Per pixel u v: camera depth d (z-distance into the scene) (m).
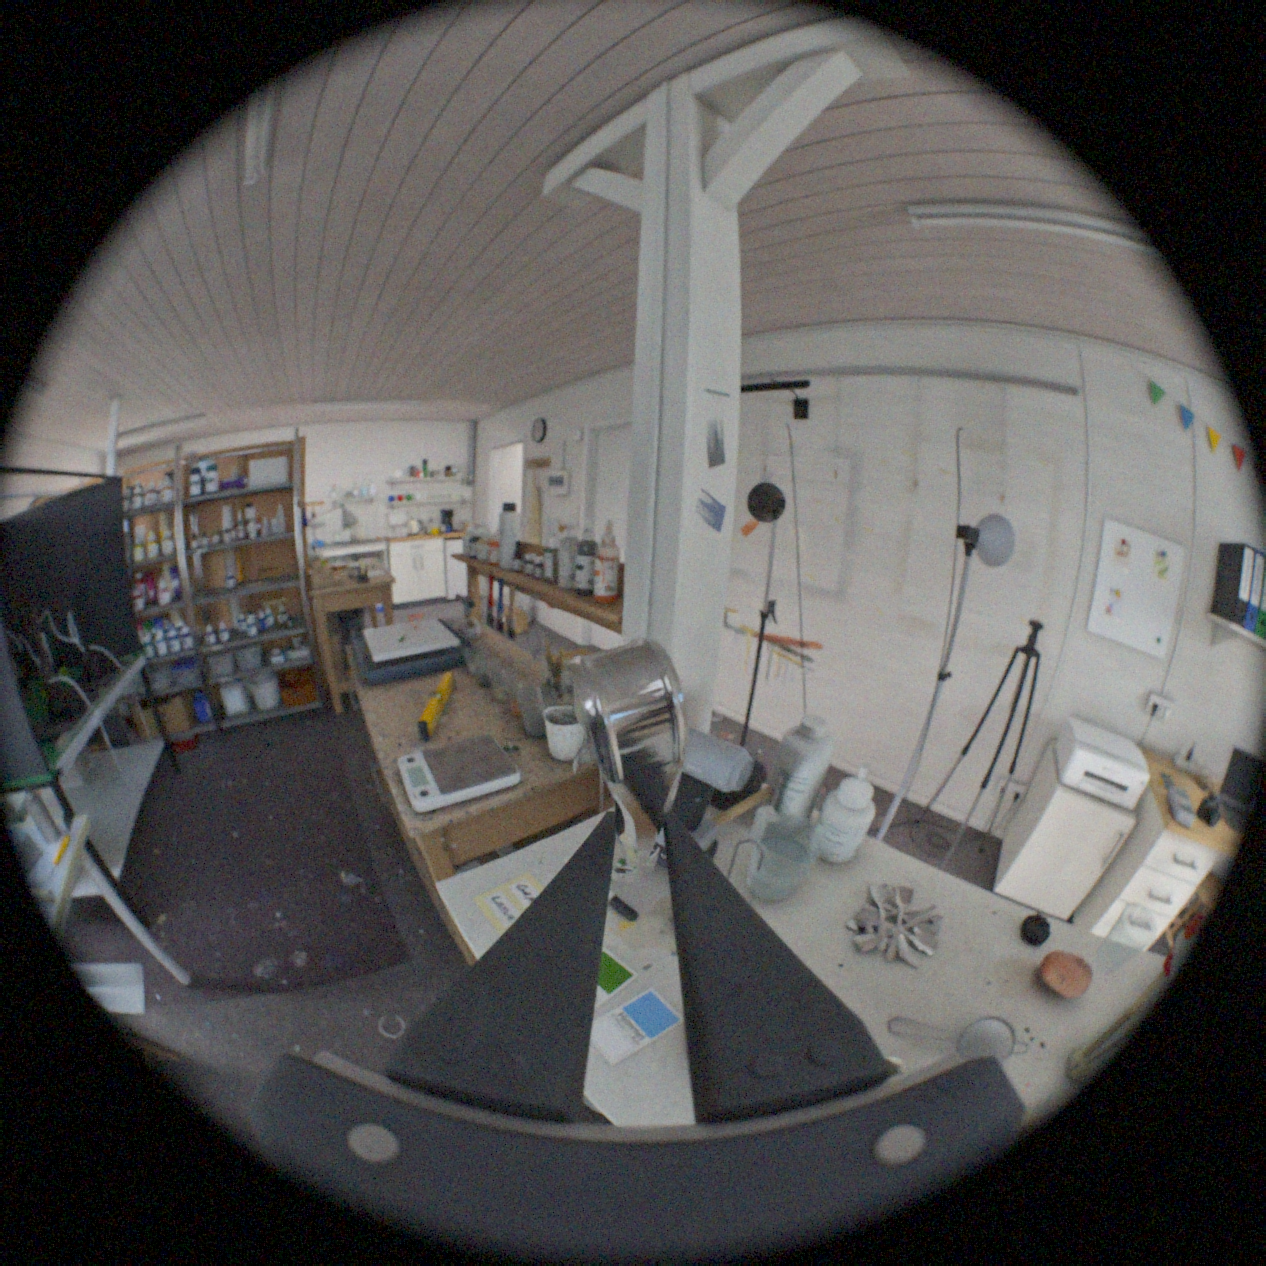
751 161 0.406
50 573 0.606
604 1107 0.212
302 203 0.545
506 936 0.067
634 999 0.349
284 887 1.070
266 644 2.434
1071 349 0.780
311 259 0.894
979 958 0.301
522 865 0.550
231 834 1.198
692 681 0.766
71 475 0.459
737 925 0.071
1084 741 0.867
